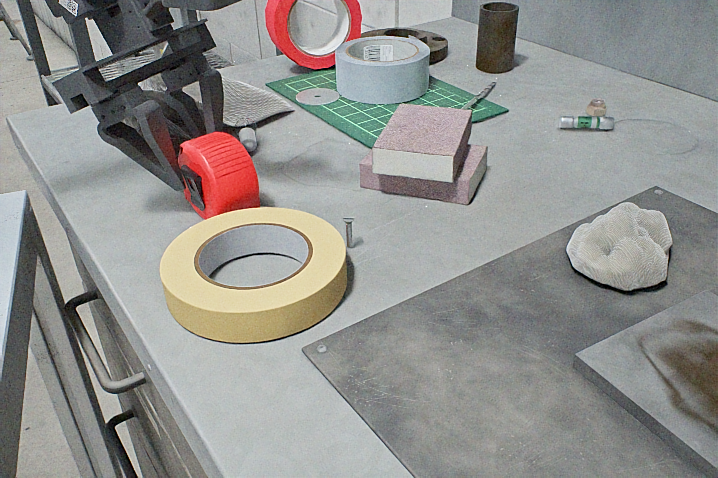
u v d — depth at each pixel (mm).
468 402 385
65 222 598
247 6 1778
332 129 718
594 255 472
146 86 685
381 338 433
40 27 4345
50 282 695
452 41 967
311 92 793
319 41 1522
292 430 376
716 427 354
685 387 378
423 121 607
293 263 512
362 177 602
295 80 834
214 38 2043
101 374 602
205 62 574
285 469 354
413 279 492
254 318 424
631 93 784
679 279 478
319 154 668
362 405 385
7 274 554
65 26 3878
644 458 351
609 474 343
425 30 1015
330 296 452
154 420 682
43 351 732
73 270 2069
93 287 753
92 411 797
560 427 369
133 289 489
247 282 493
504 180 615
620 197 584
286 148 682
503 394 390
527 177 619
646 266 457
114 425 790
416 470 347
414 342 429
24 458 1478
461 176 570
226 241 503
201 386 406
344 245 481
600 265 468
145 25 503
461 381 399
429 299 465
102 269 511
